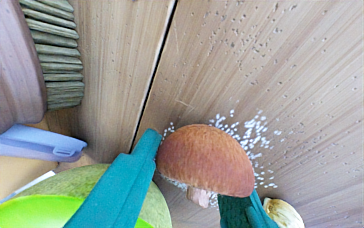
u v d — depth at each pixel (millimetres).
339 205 77
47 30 75
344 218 80
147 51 78
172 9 65
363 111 55
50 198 71
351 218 78
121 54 85
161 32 70
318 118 62
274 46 56
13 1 58
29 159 175
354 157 64
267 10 52
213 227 138
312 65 55
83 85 110
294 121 66
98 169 100
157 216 88
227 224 66
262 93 66
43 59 80
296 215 76
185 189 126
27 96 77
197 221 144
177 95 84
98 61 95
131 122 111
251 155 84
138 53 81
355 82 52
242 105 72
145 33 74
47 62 84
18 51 64
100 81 103
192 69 73
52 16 77
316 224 89
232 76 67
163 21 68
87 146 159
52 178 87
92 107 121
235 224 62
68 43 89
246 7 54
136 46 79
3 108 71
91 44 90
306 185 79
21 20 62
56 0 75
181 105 86
